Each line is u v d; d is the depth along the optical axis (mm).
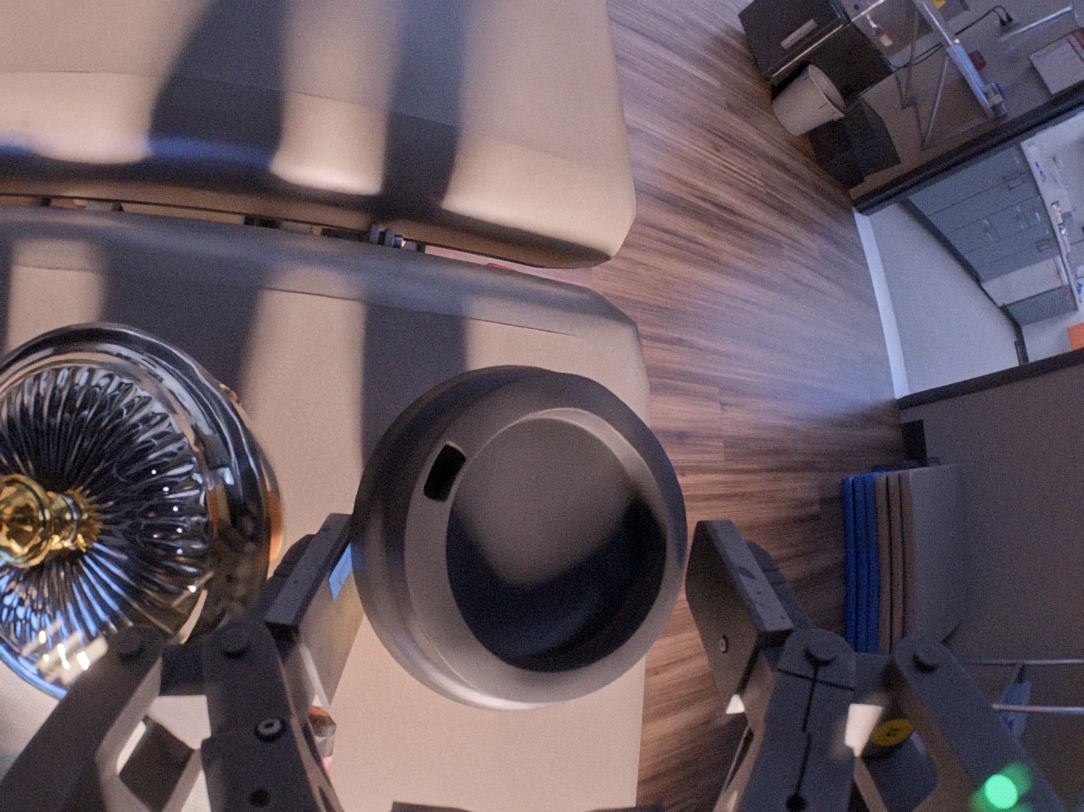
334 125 219
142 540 69
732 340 1275
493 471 101
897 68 1691
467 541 95
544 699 90
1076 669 903
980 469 1419
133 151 177
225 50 192
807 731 50
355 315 205
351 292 207
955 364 2367
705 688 1005
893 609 1174
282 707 52
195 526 78
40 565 56
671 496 116
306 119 212
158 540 71
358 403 197
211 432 90
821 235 1709
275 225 332
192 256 175
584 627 105
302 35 214
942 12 1228
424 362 216
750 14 1806
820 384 1459
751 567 86
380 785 161
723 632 85
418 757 172
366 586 90
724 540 95
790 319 1446
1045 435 1195
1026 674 1072
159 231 172
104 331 82
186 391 89
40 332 134
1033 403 1248
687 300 1221
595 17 343
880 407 1666
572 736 208
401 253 235
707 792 947
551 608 102
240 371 176
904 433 1731
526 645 97
